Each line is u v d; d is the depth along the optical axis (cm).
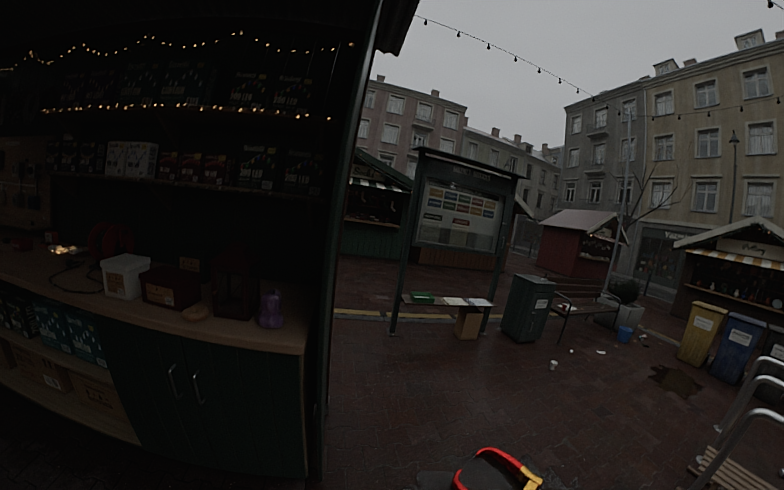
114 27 54.8
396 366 188.6
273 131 94.9
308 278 110.5
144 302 54.8
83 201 70.4
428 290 421.9
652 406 127.9
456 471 94.2
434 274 553.2
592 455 95.0
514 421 132.3
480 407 146.9
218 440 60.2
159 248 88.5
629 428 110.3
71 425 43.2
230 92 72.3
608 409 134.9
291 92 78.6
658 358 210.1
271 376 61.4
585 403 145.9
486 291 470.0
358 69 53.8
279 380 62.2
